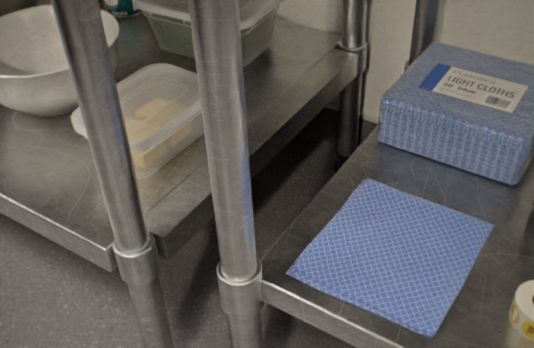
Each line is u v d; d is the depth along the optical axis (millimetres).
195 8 471
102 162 625
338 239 714
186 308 988
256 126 894
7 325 977
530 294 612
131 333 956
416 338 611
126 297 1010
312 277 672
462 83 820
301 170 1238
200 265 1057
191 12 479
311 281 669
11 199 793
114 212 669
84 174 826
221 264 660
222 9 469
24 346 945
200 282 1028
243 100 533
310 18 1151
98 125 596
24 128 912
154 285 754
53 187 808
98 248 725
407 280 665
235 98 521
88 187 805
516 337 607
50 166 841
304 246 711
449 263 680
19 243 1113
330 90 994
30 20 992
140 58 1058
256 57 1045
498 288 654
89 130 603
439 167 808
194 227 781
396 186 783
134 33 1129
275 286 668
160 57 1058
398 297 648
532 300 617
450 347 602
